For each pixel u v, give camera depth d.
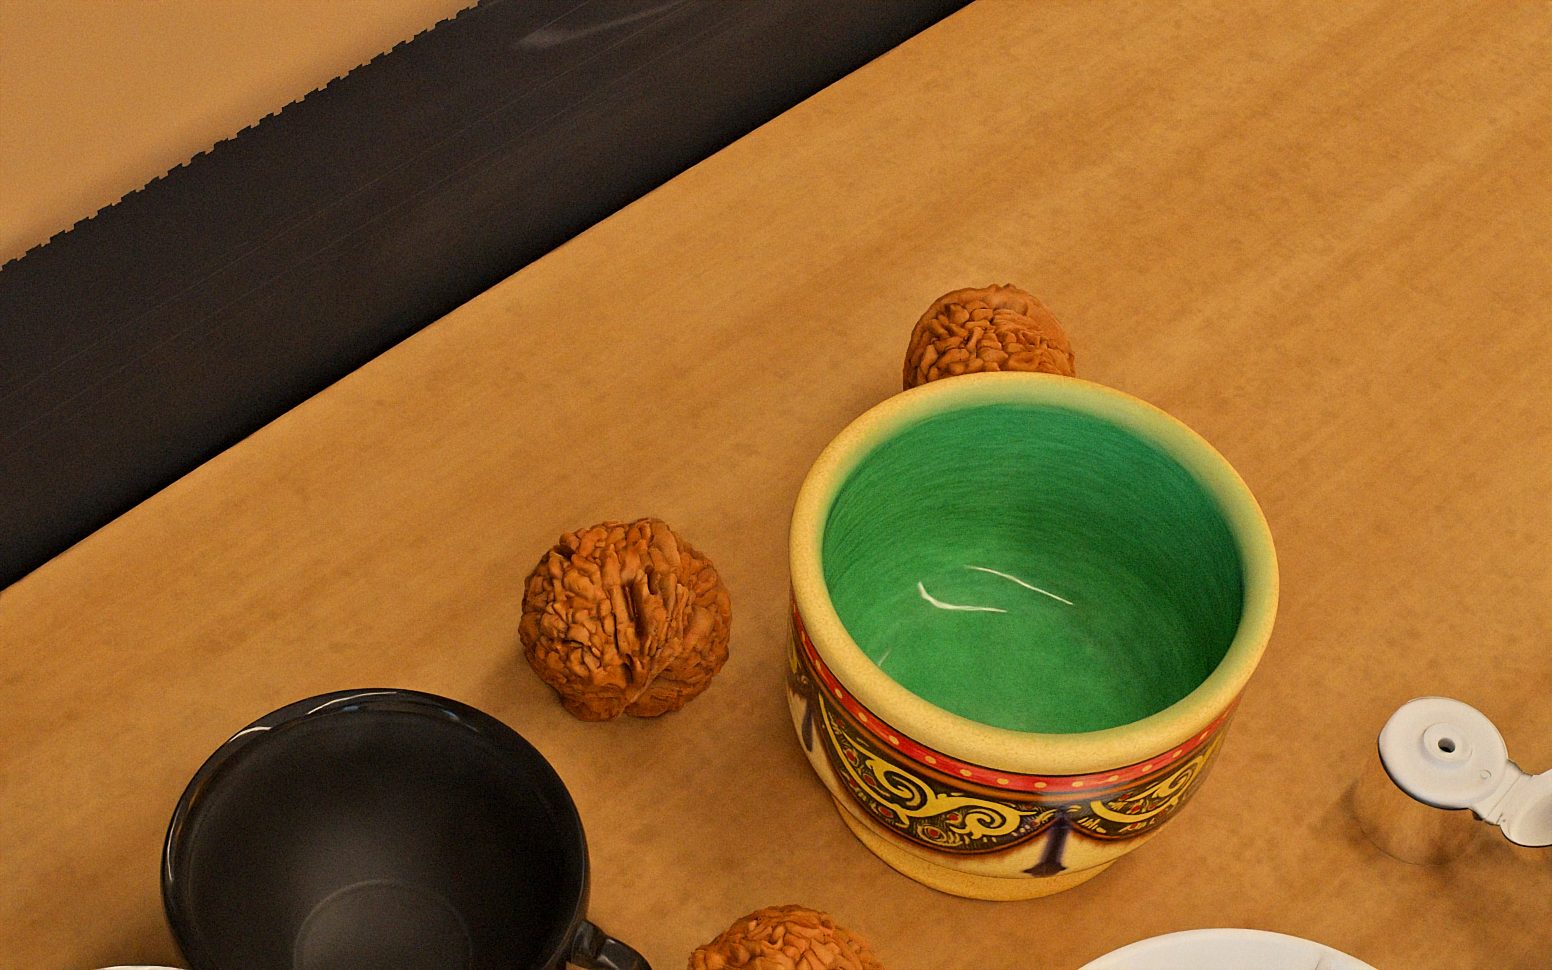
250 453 0.587
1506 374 0.630
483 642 0.560
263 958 0.500
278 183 0.555
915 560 0.549
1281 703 0.564
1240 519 0.504
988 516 0.548
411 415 0.597
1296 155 0.673
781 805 0.539
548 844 0.499
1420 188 0.669
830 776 0.506
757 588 0.574
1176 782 0.493
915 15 0.698
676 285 0.628
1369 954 0.526
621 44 0.613
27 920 0.509
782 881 0.528
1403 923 0.531
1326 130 0.680
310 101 0.547
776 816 0.538
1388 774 0.528
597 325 0.618
